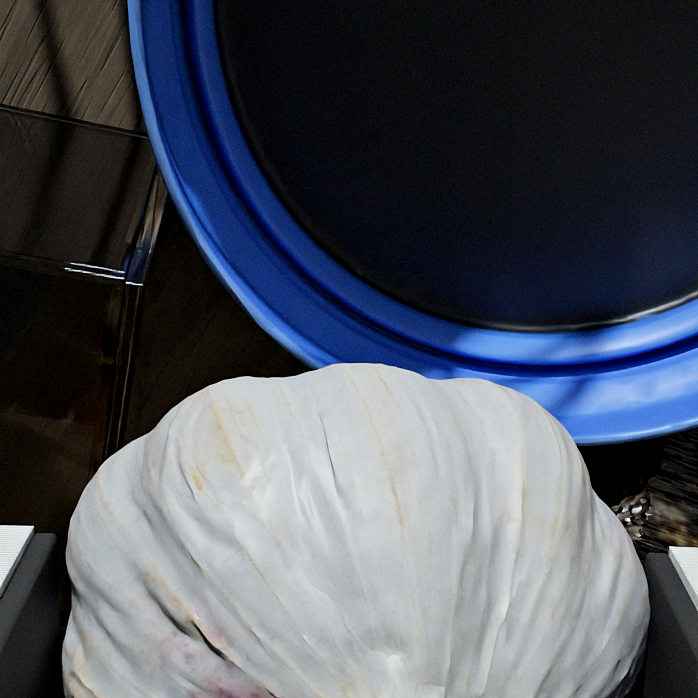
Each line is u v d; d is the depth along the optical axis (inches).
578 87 10.80
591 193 11.31
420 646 3.63
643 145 11.11
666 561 4.37
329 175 11.18
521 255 11.62
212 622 3.73
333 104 10.85
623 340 11.82
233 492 3.81
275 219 11.01
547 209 11.37
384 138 11.00
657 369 11.77
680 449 11.74
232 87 10.77
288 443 3.91
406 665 3.61
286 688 3.68
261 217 10.95
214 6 10.41
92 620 4.08
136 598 3.93
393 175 11.17
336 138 11.00
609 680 4.01
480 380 4.45
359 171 11.16
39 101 10.89
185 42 10.33
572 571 3.97
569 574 3.95
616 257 11.68
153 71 9.94
